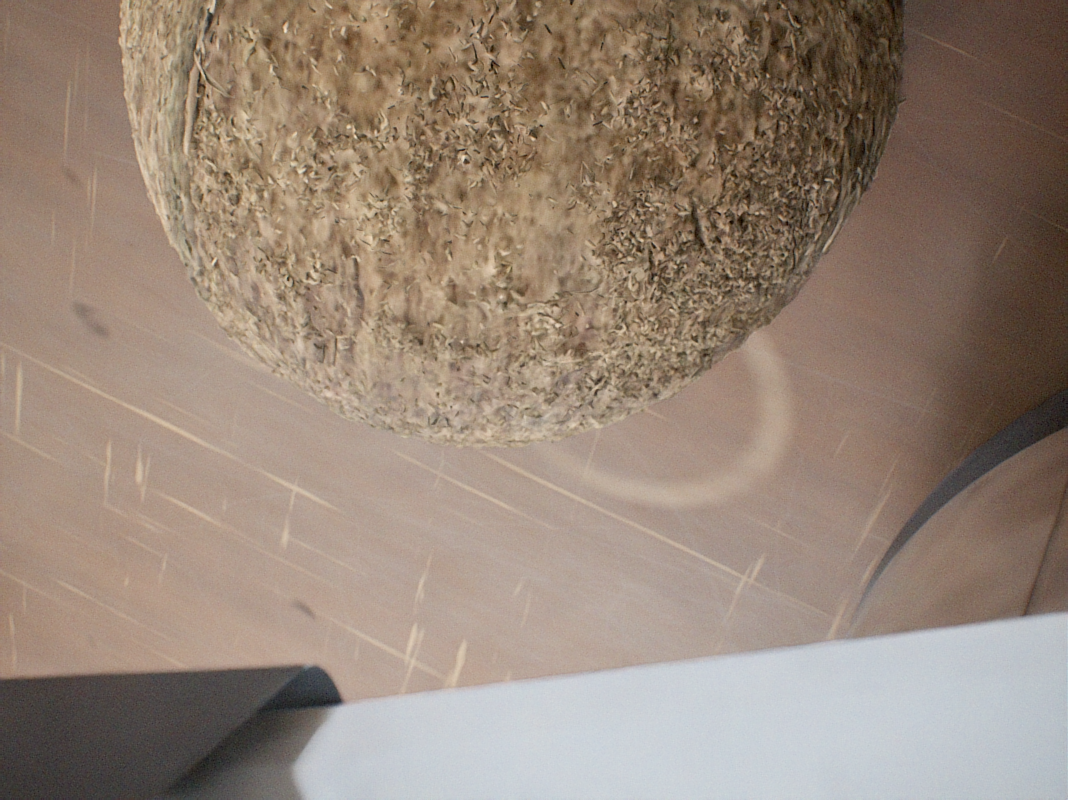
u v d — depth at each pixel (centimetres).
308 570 46.0
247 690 6.3
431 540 43.4
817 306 34.8
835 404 36.1
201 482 45.5
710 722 5.8
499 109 21.6
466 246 22.8
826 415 36.4
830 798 5.3
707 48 21.9
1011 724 5.5
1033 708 5.6
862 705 5.8
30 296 43.6
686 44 21.8
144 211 40.2
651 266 23.5
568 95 21.6
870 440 36.3
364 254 23.2
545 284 23.4
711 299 24.6
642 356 25.3
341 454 42.8
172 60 23.0
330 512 44.3
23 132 40.2
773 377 36.3
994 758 5.4
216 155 23.2
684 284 24.1
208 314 41.5
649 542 40.6
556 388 25.6
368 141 22.0
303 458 43.4
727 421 37.5
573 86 21.6
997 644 6.1
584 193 22.4
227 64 22.3
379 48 21.4
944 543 31.6
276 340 25.8
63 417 46.0
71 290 42.9
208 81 22.4
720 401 37.2
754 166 23.1
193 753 5.7
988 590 29.0
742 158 22.9
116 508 47.6
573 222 22.7
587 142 22.0
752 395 36.8
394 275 23.4
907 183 32.3
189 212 24.5
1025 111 30.5
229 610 48.5
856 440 36.5
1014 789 5.2
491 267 23.0
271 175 22.9
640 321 24.4
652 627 42.3
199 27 22.3
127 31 24.4
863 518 37.7
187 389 43.5
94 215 40.9
